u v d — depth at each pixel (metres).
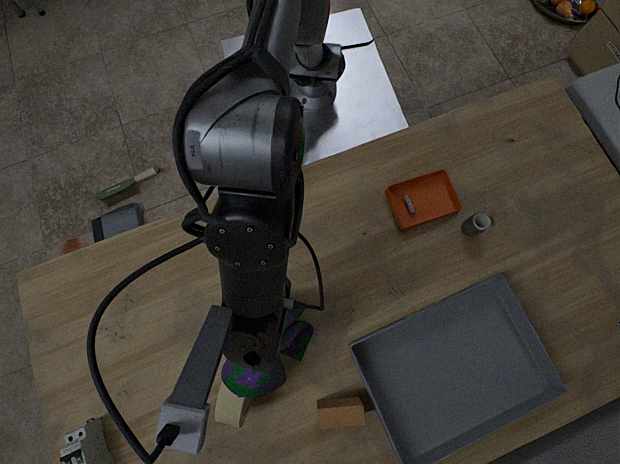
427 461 0.566
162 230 0.711
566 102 0.778
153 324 0.663
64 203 1.578
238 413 0.525
